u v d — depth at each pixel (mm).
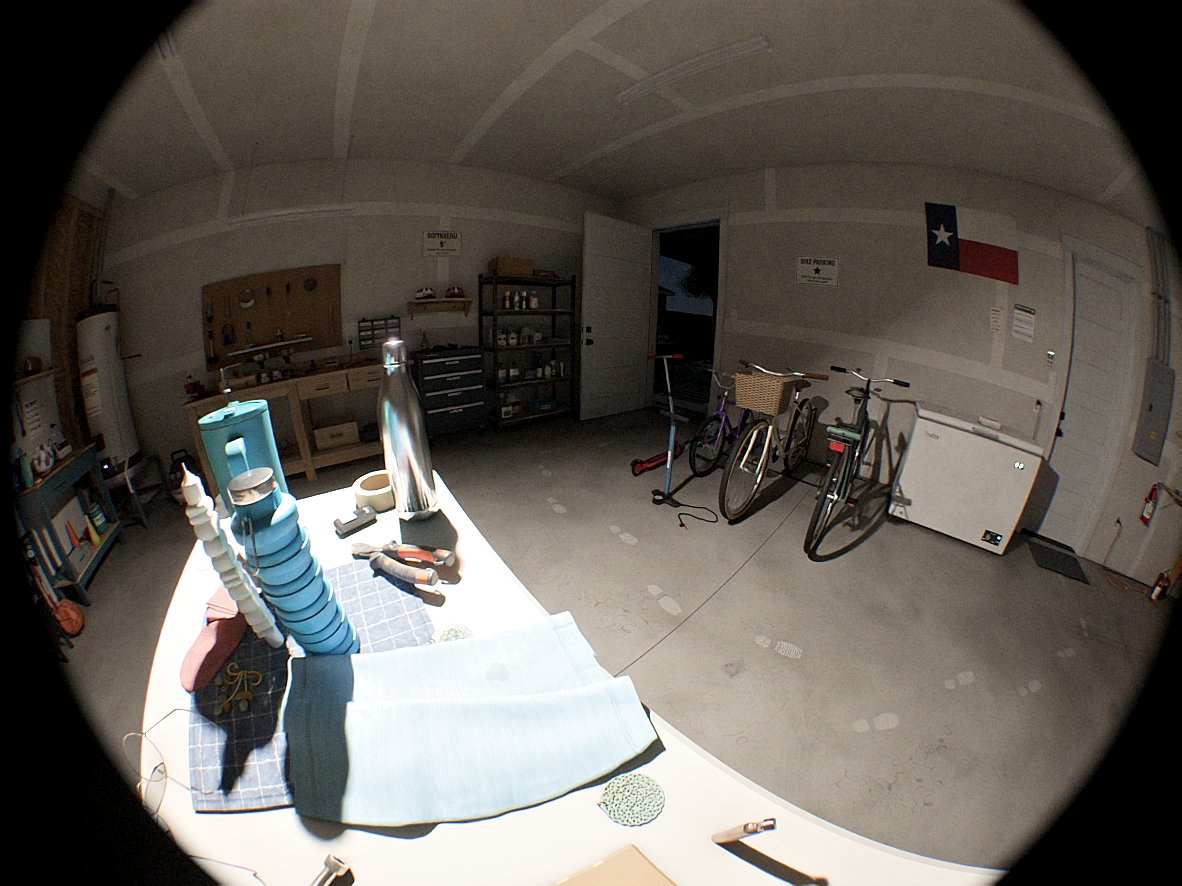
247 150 992
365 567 374
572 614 1308
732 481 2563
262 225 1572
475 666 262
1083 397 772
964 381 1725
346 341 2532
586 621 1273
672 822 130
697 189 3236
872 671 847
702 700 897
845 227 2214
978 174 1036
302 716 137
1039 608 639
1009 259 1114
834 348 2622
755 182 2712
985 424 1333
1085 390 748
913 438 1714
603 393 4097
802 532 1857
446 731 183
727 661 1052
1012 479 1114
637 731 207
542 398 3998
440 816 114
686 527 1943
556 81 1488
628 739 200
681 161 2751
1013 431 1253
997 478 1213
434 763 153
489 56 1125
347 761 124
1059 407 976
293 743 112
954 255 1524
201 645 139
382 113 1428
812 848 78
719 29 869
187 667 102
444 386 2938
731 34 889
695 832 119
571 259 3973
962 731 397
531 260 3221
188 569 227
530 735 198
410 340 2981
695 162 2732
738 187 2870
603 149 2596
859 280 2276
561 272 3937
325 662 202
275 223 1661
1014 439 1095
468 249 3091
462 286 3185
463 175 2741
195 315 1331
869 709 693
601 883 78
